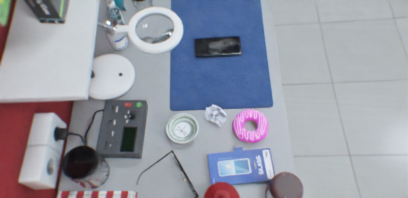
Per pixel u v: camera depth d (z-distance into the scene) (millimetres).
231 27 1200
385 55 2202
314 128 1993
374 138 1964
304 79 2137
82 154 874
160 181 969
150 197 950
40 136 831
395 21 2315
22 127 804
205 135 1027
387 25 2302
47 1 715
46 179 817
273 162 988
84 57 738
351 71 2157
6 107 748
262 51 1154
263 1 1252
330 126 1998
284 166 983
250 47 1162
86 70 723
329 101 2069
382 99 2070
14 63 732
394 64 2173
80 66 728
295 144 1953
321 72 2157
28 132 828
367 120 2012
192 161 992
